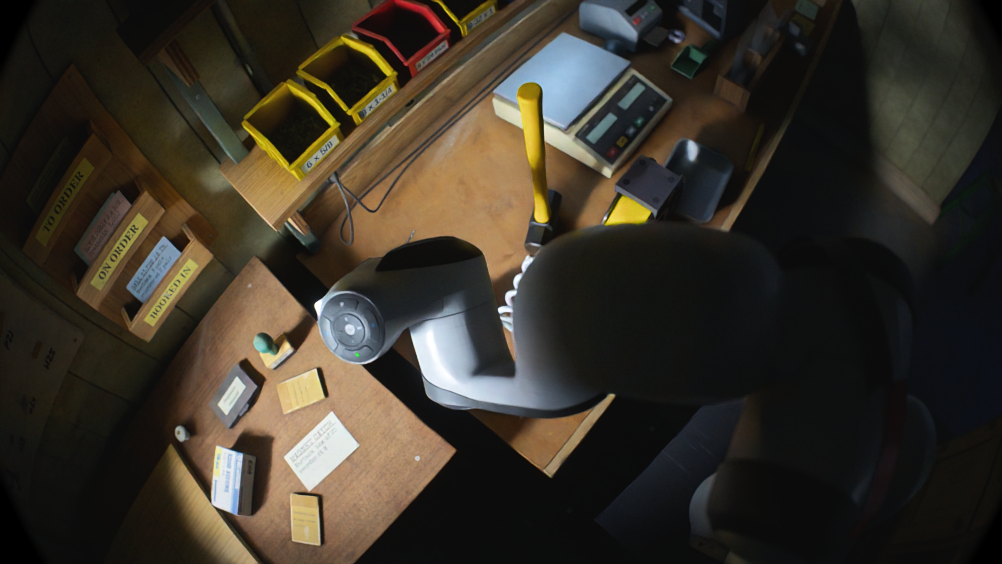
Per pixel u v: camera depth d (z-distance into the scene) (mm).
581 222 1019
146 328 737
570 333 294
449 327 504
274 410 817
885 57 1470
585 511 1577
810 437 210
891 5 1228
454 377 510
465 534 1595
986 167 1927
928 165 1646
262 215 702
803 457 207
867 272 243
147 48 368
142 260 727
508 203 1055
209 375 858
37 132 398
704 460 819
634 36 1154
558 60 1106
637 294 257
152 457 791
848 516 189
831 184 1999
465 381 505
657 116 1076
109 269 608
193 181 767
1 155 336
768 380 255
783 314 237
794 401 227
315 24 790
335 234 1073
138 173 635
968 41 929
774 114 1092
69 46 385
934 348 1591
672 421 1683
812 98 2015
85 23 390
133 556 672
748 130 1077
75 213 545
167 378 864
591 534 1539
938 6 974
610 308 268
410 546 1059
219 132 686
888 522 1015
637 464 1624
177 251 778
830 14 1273
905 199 1899
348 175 1043
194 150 733
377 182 1111
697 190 1021
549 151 1100
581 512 1577
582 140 1036
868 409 203
